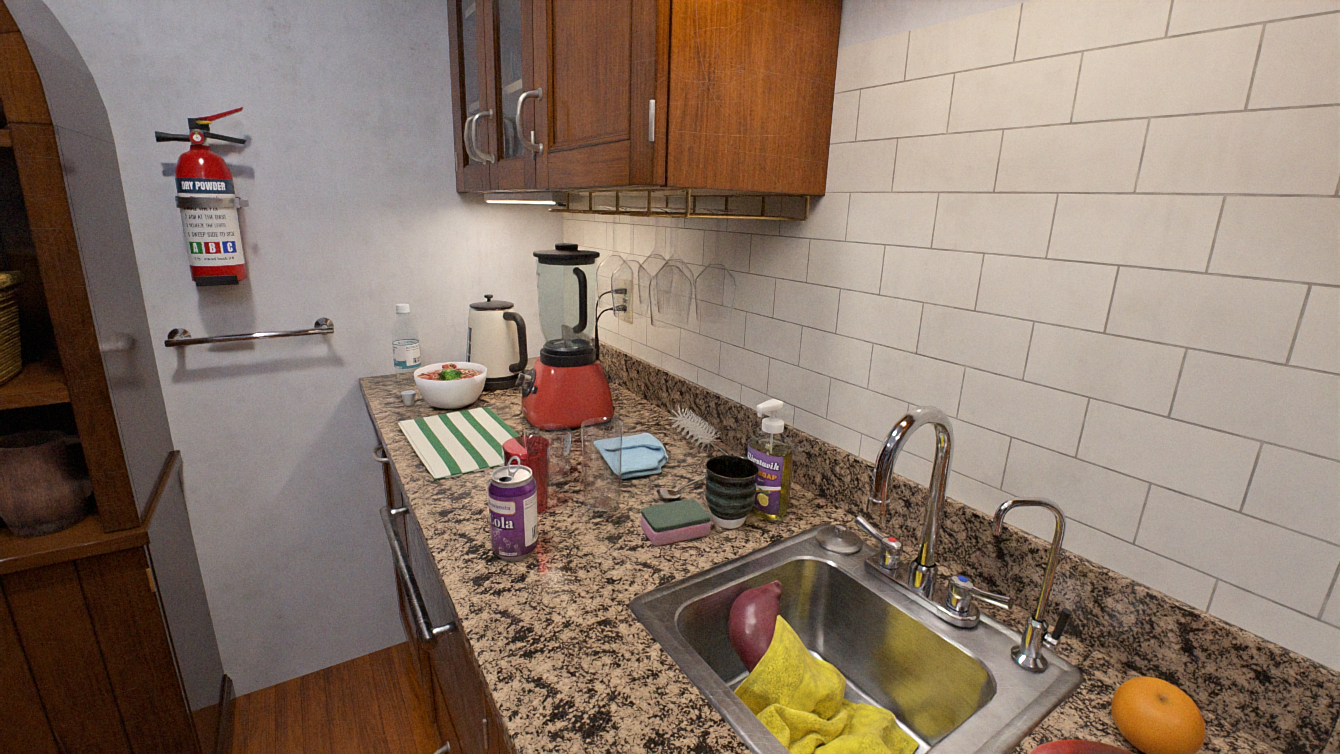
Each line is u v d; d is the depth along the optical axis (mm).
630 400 1482
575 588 747
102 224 1072
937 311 791
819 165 909
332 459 1613
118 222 1177
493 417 1317
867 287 884
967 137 727
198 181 1221
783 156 865
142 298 1294
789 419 1063
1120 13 576
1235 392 536
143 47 1206
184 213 1237
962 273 754
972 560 775
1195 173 542
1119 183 596
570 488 1012
